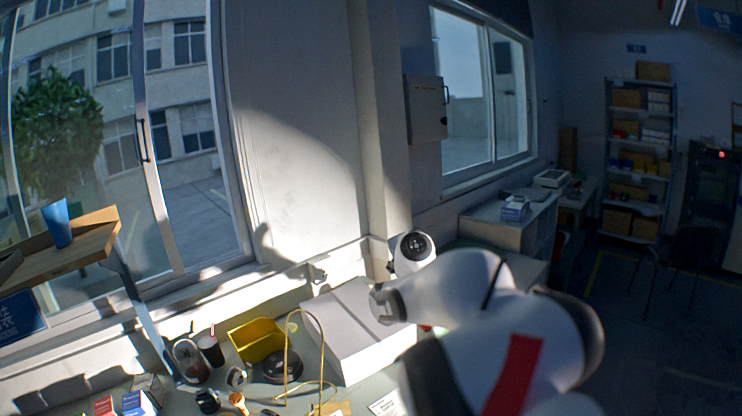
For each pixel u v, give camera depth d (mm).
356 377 690
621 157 2579
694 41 1450
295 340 865
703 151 1568
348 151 1096
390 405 614
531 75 2306
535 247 1739
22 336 218
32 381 336
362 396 648
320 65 940
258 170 876
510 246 1462
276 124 884
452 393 201
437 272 328
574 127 2962
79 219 466
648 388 1011
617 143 2680
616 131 2516
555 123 2887
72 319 536
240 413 585
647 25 1862
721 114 1477
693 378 871
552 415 155
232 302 859
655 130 2045
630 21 2010
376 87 976
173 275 795
